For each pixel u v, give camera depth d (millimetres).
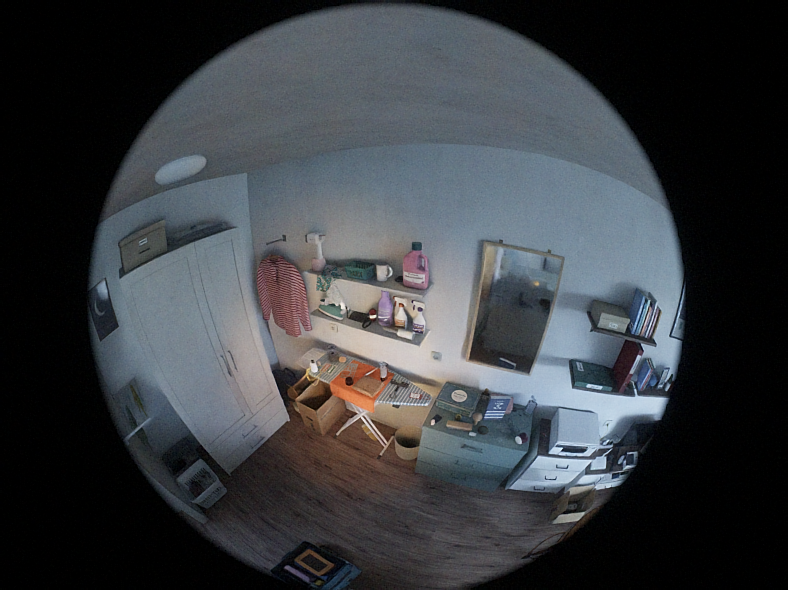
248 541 999
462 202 1323
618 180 776
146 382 1327
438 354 1784
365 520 1462
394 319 1864
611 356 1151
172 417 1573
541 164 1015
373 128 879
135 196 795
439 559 1046
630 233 853
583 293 1158
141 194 856
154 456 1111
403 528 1386
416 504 1607
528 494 1478
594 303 1089
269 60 205
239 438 1769
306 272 1806
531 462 1397
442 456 1609
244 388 1822
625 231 872
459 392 1704
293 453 2053
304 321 2171
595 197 918
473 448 1434
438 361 1808
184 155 595
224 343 1608
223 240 1457
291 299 2032
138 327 926
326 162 1598
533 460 1370
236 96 307
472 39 166
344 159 1531
